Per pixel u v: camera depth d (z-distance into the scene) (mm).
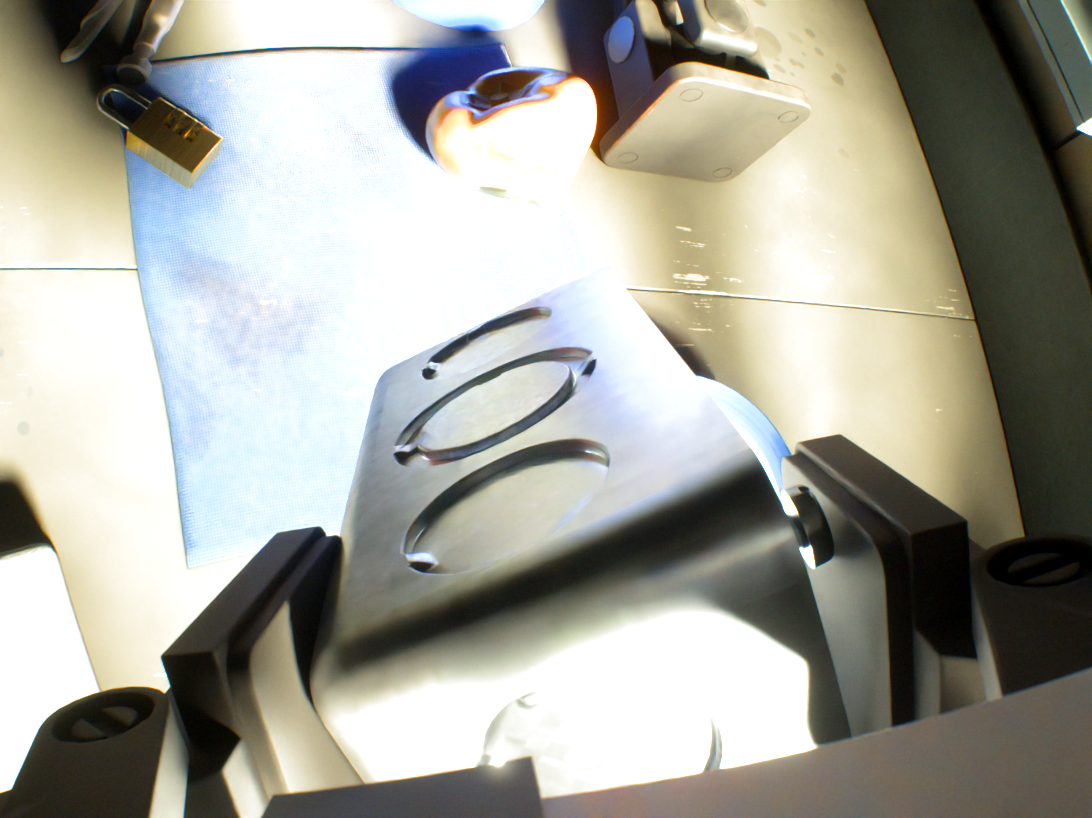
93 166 371
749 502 77
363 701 79
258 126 412
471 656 78
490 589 81
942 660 64
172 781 58
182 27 410
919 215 611
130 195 375
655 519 79
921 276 589
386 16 465
